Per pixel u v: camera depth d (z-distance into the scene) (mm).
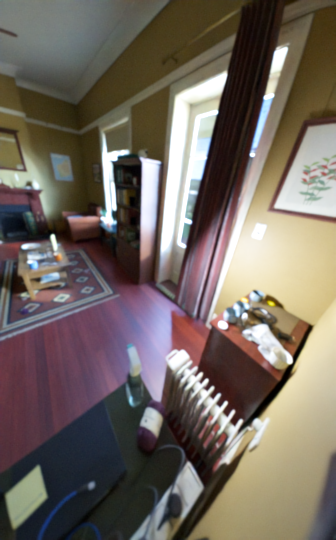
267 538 210
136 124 2201
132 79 2060
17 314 1866
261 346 901
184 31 1387
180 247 2397
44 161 3937
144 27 1710
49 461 457
